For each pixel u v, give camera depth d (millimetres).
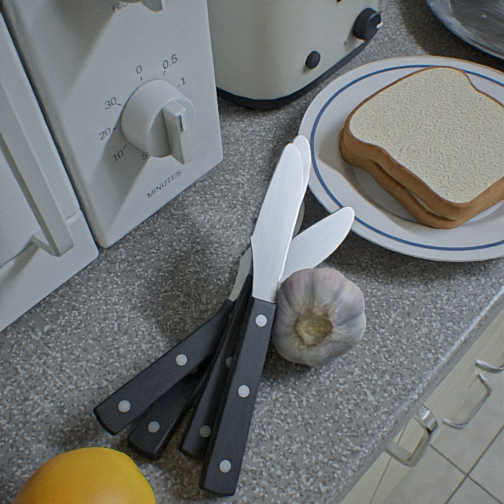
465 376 817
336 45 486
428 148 419
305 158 389
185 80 366
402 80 459
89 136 334
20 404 363
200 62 367
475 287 401
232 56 455
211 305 398
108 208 380
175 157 359
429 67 467
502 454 1246
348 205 417
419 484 1217
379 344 380
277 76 464
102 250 424
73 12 284
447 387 706
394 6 569
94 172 353
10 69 276
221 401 337
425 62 495
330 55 488
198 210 441
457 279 404
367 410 357
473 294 398
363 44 518
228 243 425
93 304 400
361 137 427
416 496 1205
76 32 291
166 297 402
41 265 364
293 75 470
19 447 349
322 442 347
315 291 339
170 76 354
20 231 336
